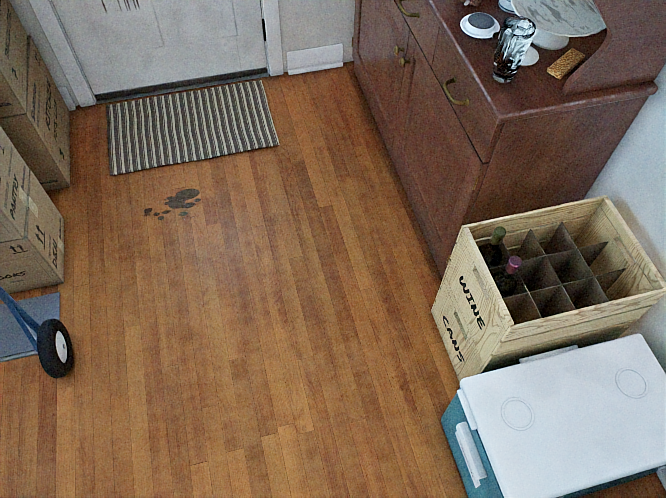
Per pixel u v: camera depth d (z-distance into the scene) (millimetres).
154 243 2162
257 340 1946
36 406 1810
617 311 1497
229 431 1774
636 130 1538
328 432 1777
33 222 1888
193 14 2348
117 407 1812
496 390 1493
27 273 1959
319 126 2520
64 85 2470
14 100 1911
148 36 2379
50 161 2171
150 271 2093
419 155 2016
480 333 1595
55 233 2081
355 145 2458
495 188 1637
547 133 1479
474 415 1465
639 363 1540
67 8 2195
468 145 1590
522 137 1465
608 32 1262
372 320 1994
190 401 1826
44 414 1797
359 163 2401
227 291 2051
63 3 2175
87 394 1834
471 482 1607
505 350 1529
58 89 2473
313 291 2055
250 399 1832
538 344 1572
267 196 2296
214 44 2496
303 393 1845
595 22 1409
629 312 1533
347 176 2360
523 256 1725
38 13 2163
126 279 2073
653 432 1437
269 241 2174
